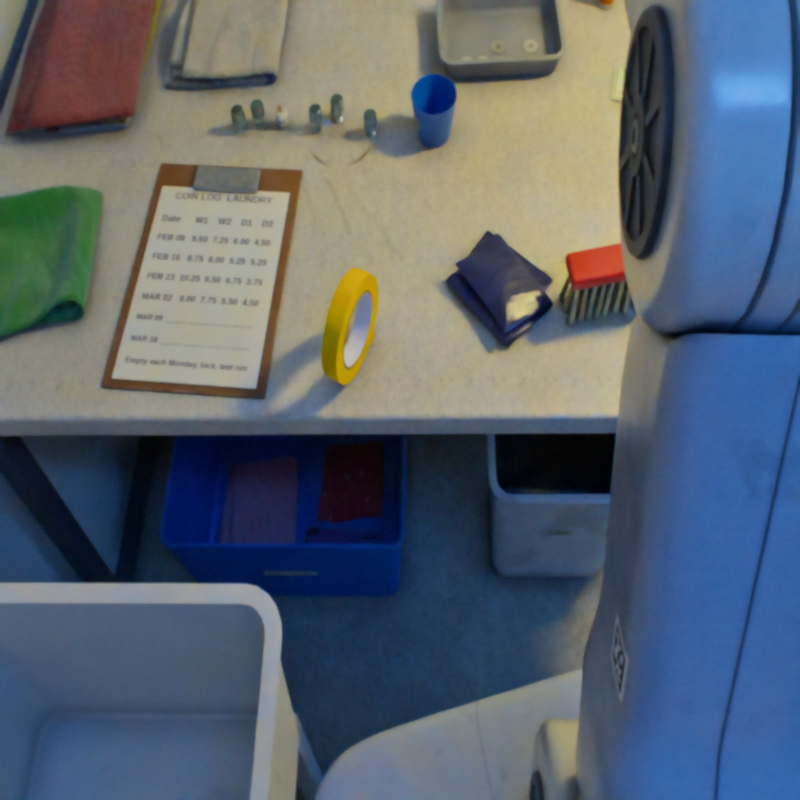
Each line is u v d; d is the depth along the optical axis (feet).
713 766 1.016
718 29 0.672
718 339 0.781
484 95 4.144
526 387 3.370
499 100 4.124
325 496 6.456
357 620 6.044
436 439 6.692
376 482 6.485
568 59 4.240
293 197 3.872
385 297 3.602
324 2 4.520
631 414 0.983
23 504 4.605
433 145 3.970
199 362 3.468
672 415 0.838
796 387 0.796
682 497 0.863
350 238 3.760
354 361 3.365
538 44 4.280
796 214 0.690
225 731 3.967
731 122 0.671
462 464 6.581
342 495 6.447
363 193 3.880
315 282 3.654
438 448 6.654
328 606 6.099
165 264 3.713
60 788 3.879
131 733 3.980
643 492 0.921
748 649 0.941
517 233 3.735
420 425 3.363
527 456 6.138
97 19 4.389
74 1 4.451
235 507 6.362
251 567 5.684
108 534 5.797
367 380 3.414
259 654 3.479
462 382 3.392
